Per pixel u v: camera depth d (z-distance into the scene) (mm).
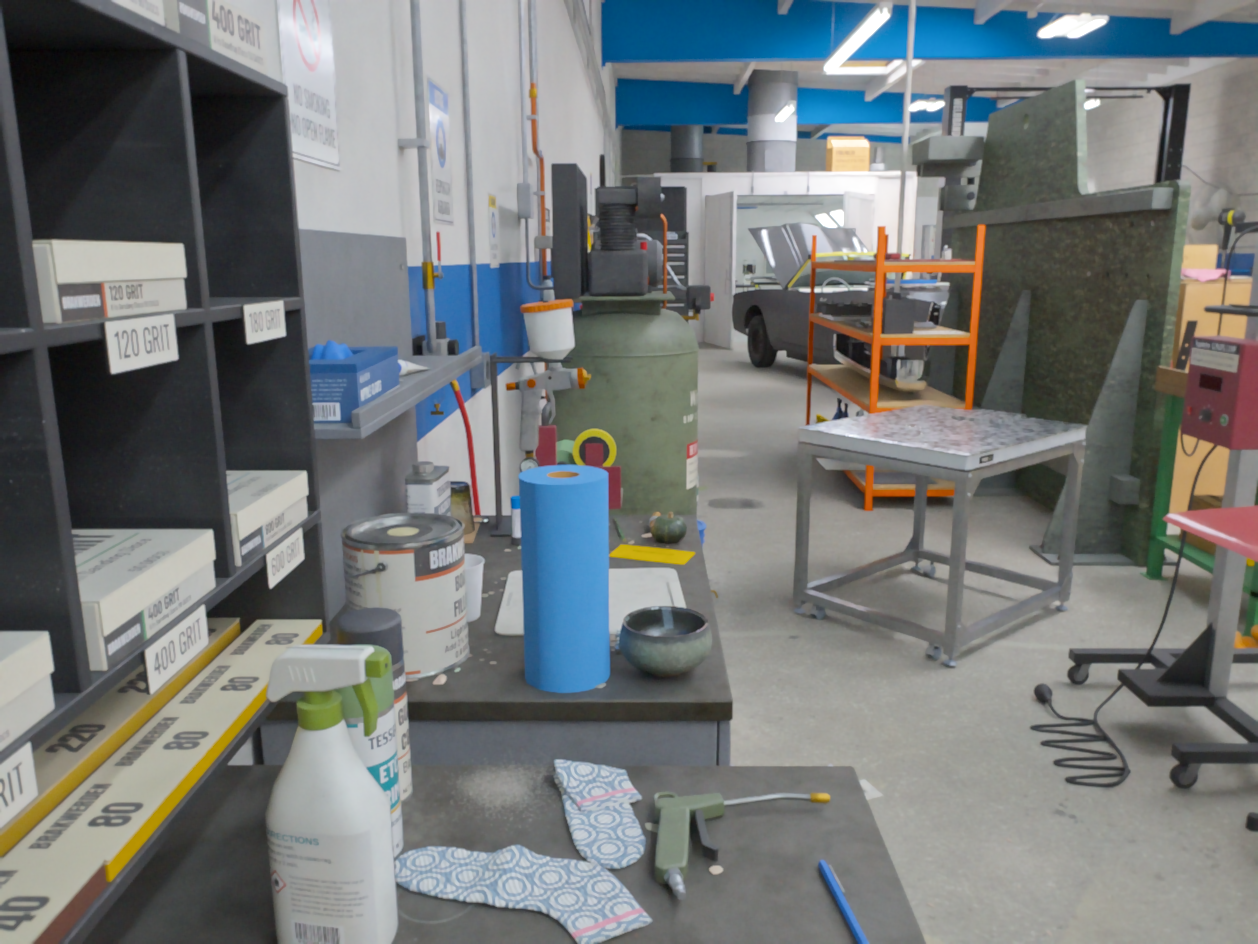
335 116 1636
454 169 2680
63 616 574
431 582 1288
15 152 522
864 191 16224
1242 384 2657
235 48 825
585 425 3657
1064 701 3220
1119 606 4088
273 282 954
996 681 3374
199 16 763
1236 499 2829
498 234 3491
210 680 880
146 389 761
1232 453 2840
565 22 6530
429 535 1323
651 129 23725
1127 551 4674
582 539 1224
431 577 1287
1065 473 5154
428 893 860
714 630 1471
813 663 3531
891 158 23866
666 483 3723
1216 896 2238
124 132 719
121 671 627
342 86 1684
